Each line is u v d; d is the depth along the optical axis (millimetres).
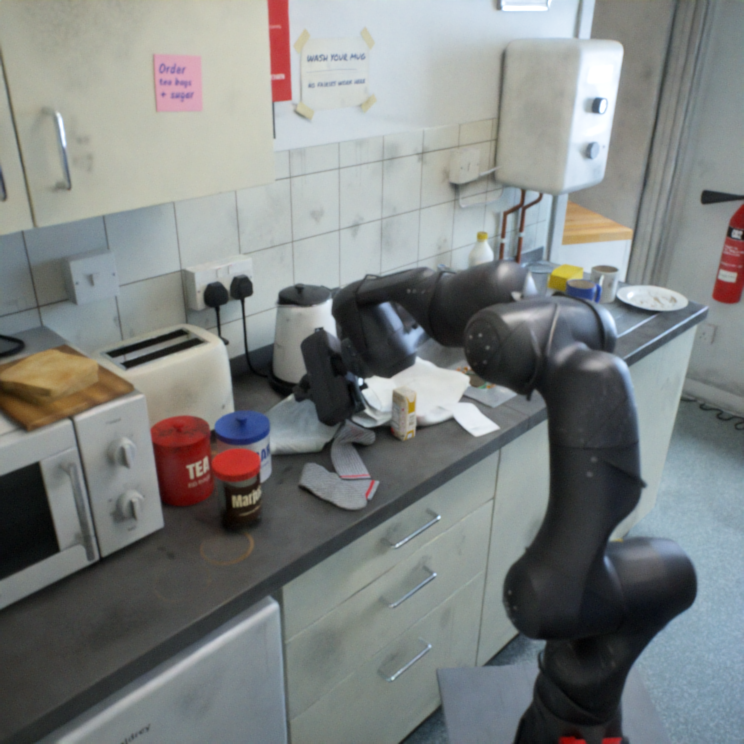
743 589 2400
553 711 991
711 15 2828
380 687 1559
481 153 2115
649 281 3295
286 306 1570
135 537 1179
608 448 862
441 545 1540
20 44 895
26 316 1331
